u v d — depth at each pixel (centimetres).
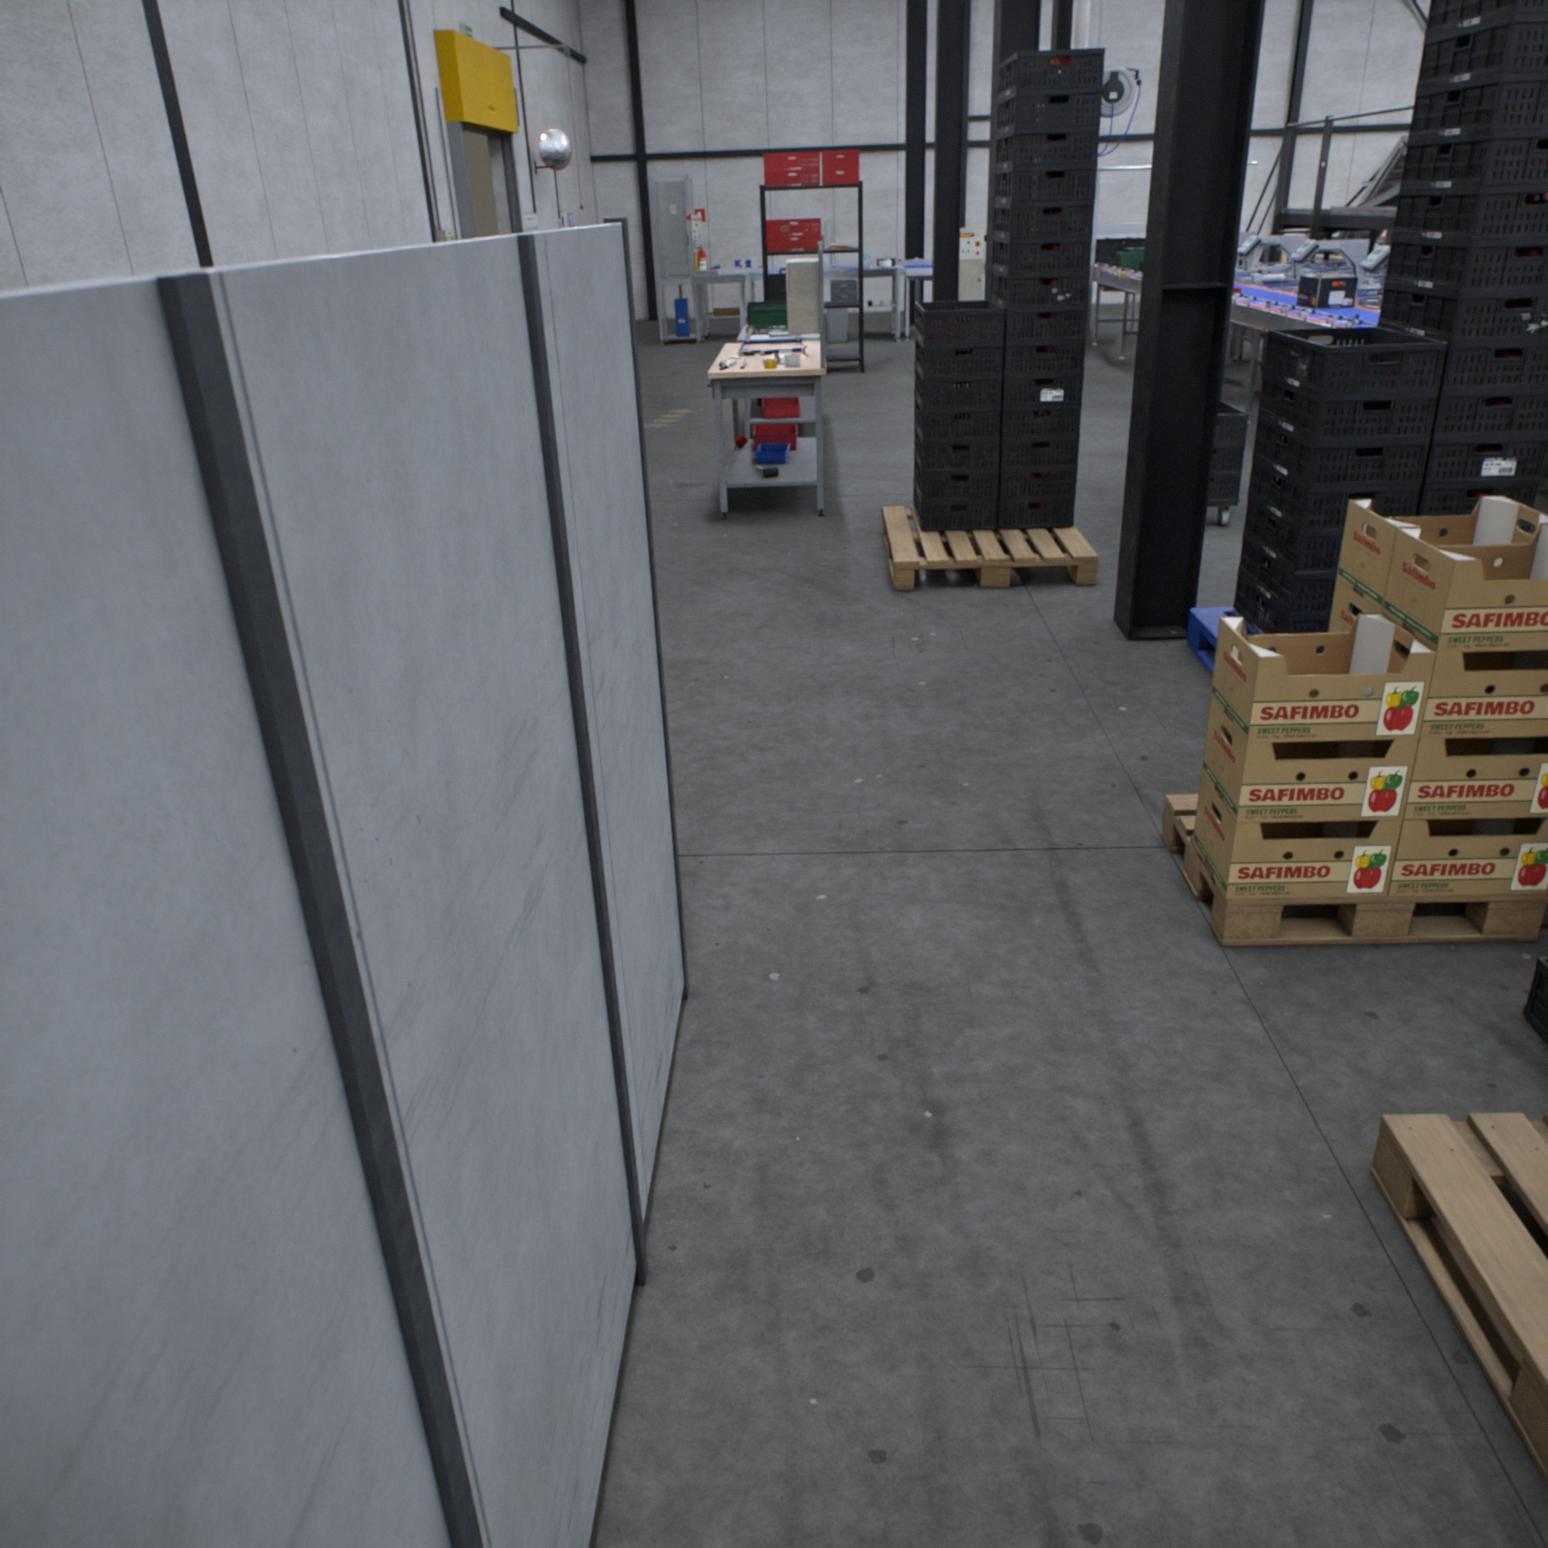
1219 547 663.2
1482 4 389.8
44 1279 56.1
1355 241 1053.2
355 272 96.3
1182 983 301.5
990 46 1938.9
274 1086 79.5
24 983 55.1
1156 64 1943.7
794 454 832.0
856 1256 227.2
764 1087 271.5
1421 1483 183.9
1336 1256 223.3
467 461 125.7
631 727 227.6
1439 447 427.3
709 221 2056.5
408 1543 102.2
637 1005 227.8
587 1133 179.5
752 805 398.8
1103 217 2038.8
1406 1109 257.9
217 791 72.9
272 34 839.0
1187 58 450.1
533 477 154.3
